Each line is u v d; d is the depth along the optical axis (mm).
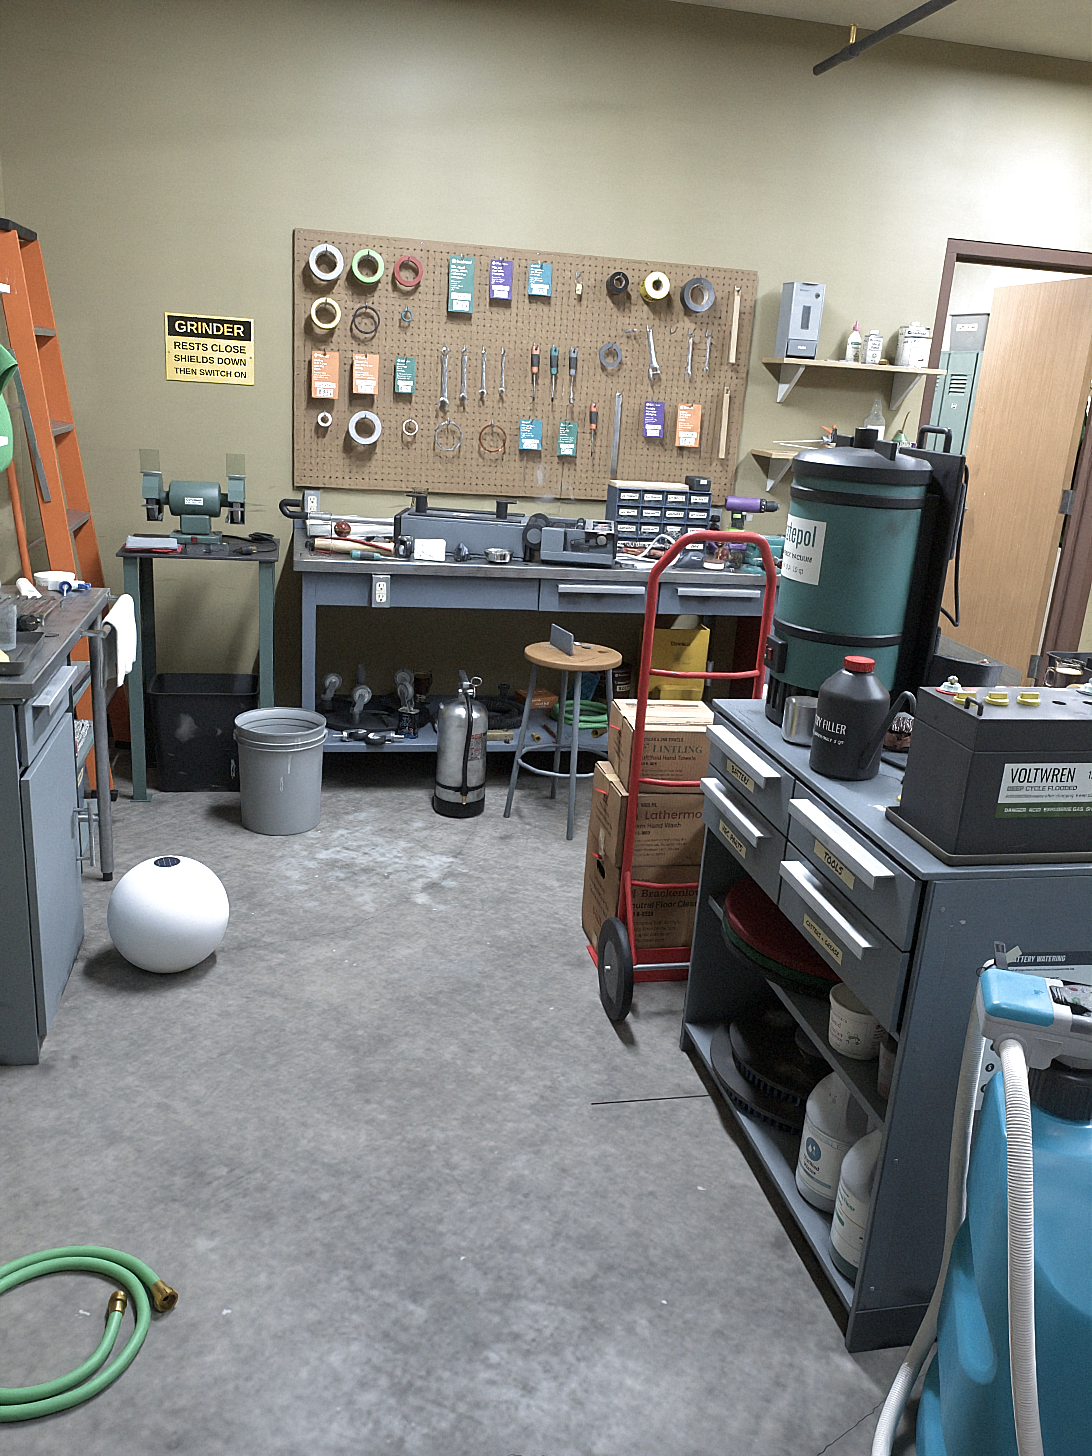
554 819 4105
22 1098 2399
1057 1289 1326
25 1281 1934
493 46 4177
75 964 2929
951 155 4638
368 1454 1669
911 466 2110
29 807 2345
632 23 4249
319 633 4694
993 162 4681
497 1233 2115
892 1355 1906
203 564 4517
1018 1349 1297
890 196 4637
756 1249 2120
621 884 2920
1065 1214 1362
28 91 3925
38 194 4023
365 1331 1881
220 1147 2292
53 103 3950
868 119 4528
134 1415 1705
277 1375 1788
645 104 4342
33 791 2365
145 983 2864
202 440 4378
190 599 4547
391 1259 2036
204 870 2926
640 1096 2549
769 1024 2561
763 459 4861
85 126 3990
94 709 3232
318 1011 2794
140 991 2827
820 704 2022
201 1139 2312
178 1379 1770
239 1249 2035
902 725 2192
